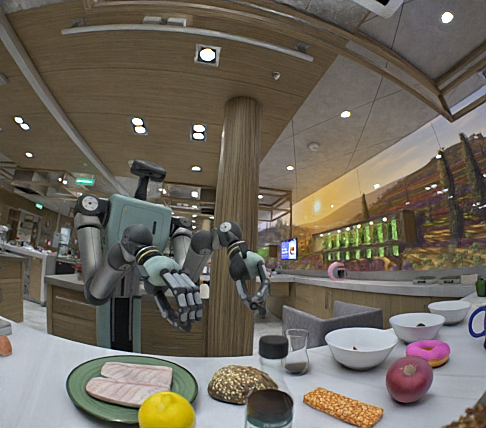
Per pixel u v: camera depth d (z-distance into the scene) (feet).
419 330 1.178
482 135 3.677
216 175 10.569
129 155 8.460
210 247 1.893
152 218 2.929
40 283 7.877
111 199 2.537
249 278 1.692
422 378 0.571
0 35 1.727
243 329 3.821
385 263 7.267
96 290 1.728
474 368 0.609
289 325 5.849
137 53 3.682
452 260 4.562
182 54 3.878
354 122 6.414
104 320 2.580
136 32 3.141
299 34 2.562
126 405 0.574
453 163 4.762
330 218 11.433
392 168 7.382
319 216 12.579
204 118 6.216
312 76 4.420
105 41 3.169
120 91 4.788
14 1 1.373
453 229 4.681
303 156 9.024
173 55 3.881
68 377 0.595
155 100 5.308
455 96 4.133
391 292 5.409
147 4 1.965
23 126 5.366
